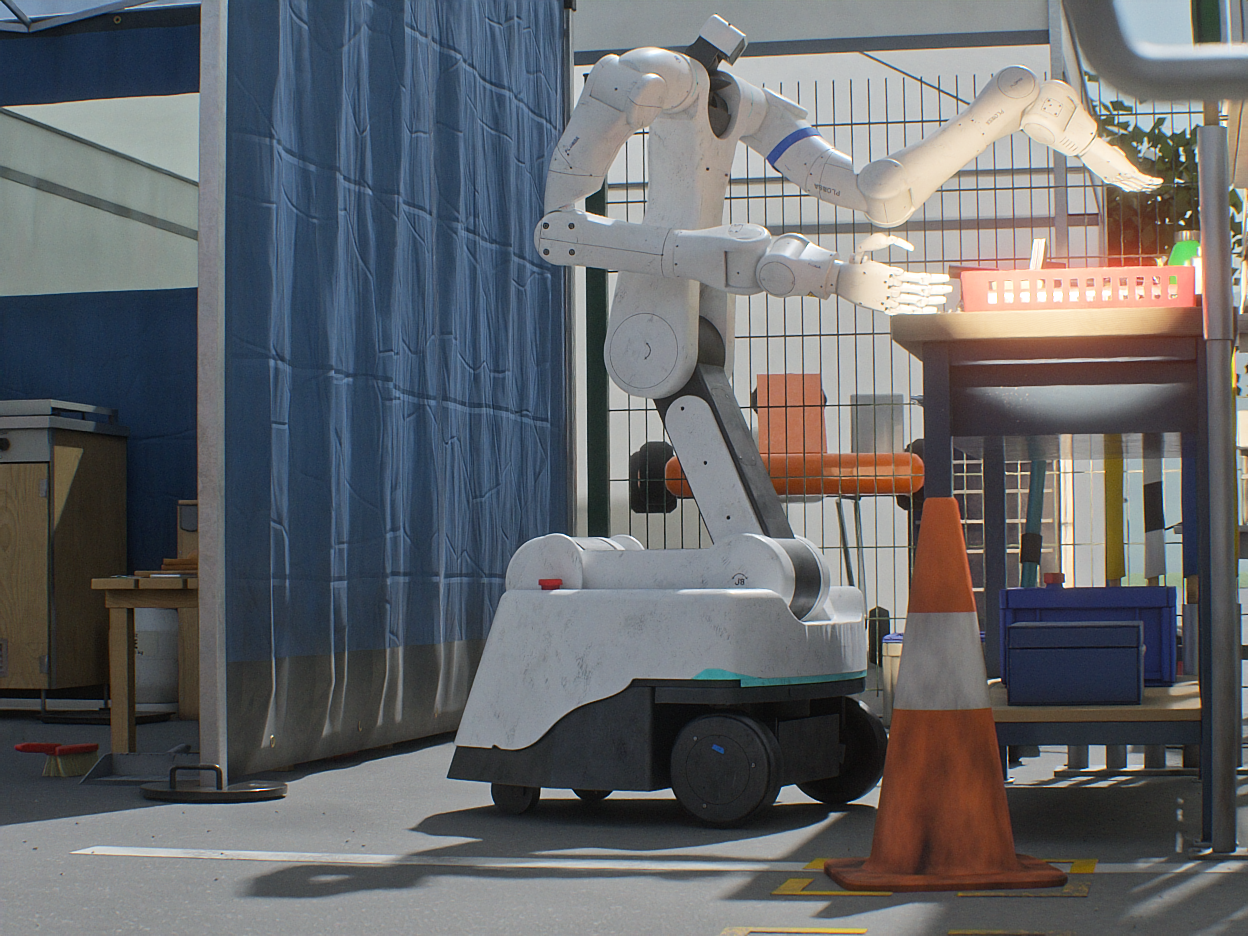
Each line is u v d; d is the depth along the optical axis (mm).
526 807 4239
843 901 3081
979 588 11829
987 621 4770
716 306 4339
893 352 12770
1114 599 4297
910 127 12297
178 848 3720
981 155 12532
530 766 4112
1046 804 4301
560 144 4131
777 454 9846
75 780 4949
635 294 4239
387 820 4159
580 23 8542
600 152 4107
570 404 7268
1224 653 3445
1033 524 5362
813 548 4260
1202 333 3601
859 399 10997
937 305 12738
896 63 11106
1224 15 4695
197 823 4100
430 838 3872
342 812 4300
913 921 2890
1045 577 4394
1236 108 3908
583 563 4265
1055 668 3764
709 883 3282
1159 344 3646
